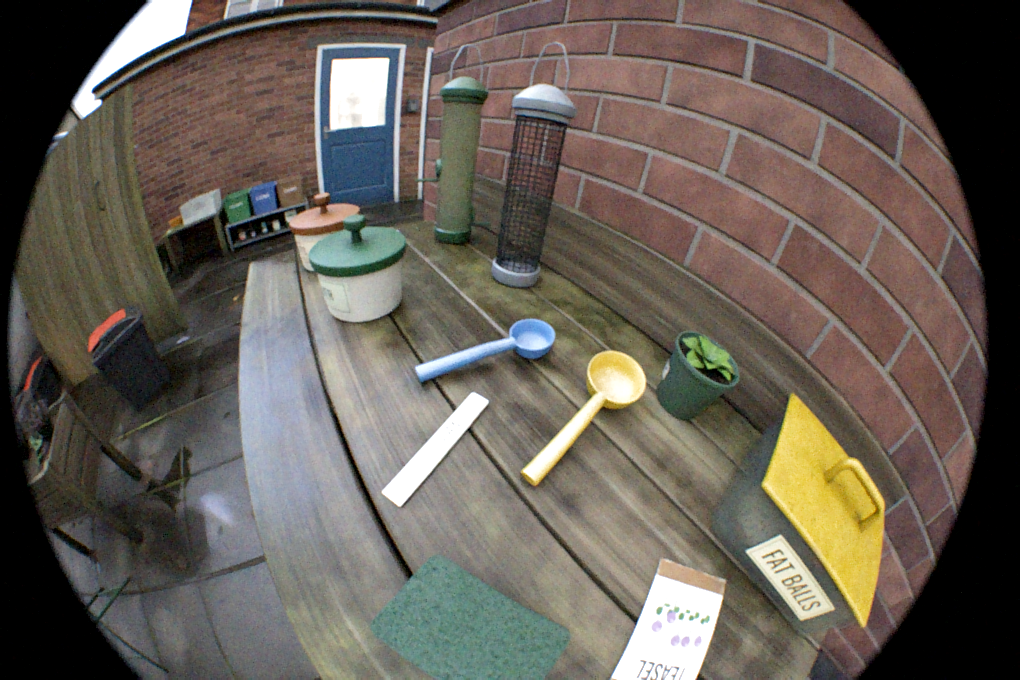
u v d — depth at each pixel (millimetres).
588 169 430
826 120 109
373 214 2968
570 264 445
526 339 326
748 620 104
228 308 1487
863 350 163
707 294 284
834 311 193
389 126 2685
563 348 333
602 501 200
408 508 181
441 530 173
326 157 2494
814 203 176
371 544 155
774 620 93
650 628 118
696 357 241
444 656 90
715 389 223
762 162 212
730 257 301
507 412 257
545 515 190
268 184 2222
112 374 555
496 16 388
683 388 247
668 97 266
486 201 557
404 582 141
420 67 2337
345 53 1762
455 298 380
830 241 175
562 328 361
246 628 377
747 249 278
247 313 305
